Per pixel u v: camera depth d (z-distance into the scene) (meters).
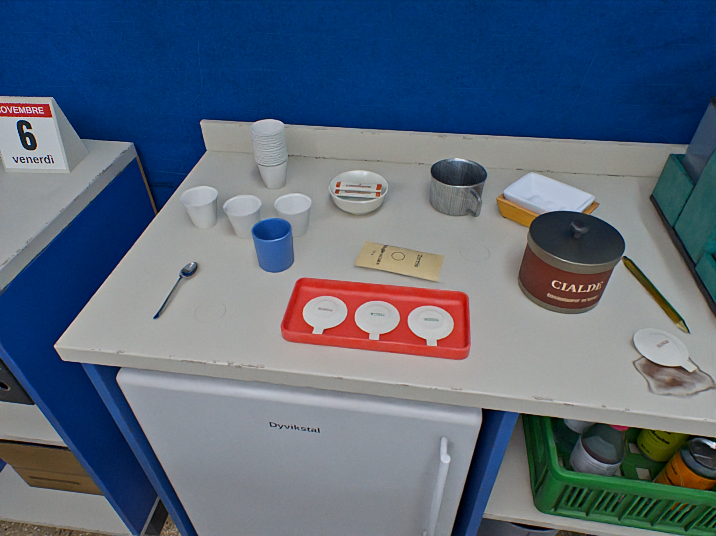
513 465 0.886
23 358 0.780
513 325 0.629
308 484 0.800
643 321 0.633
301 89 0.916
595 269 0.588
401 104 0.908
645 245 0.750
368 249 0.734
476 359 0.589
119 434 1.062
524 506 0.833
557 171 0.913
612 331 0.621
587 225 0.612
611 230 0.633
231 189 0.880
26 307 0.776
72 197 0.863
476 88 0.870
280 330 0.626
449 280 0.694
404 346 0.581
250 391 0.659
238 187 0.885
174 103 0.972
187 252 0.746
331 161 0.954
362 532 0.892
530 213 0.754
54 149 0.907
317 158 0.963
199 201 0.802
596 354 0.594
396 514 0.825
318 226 0.794
